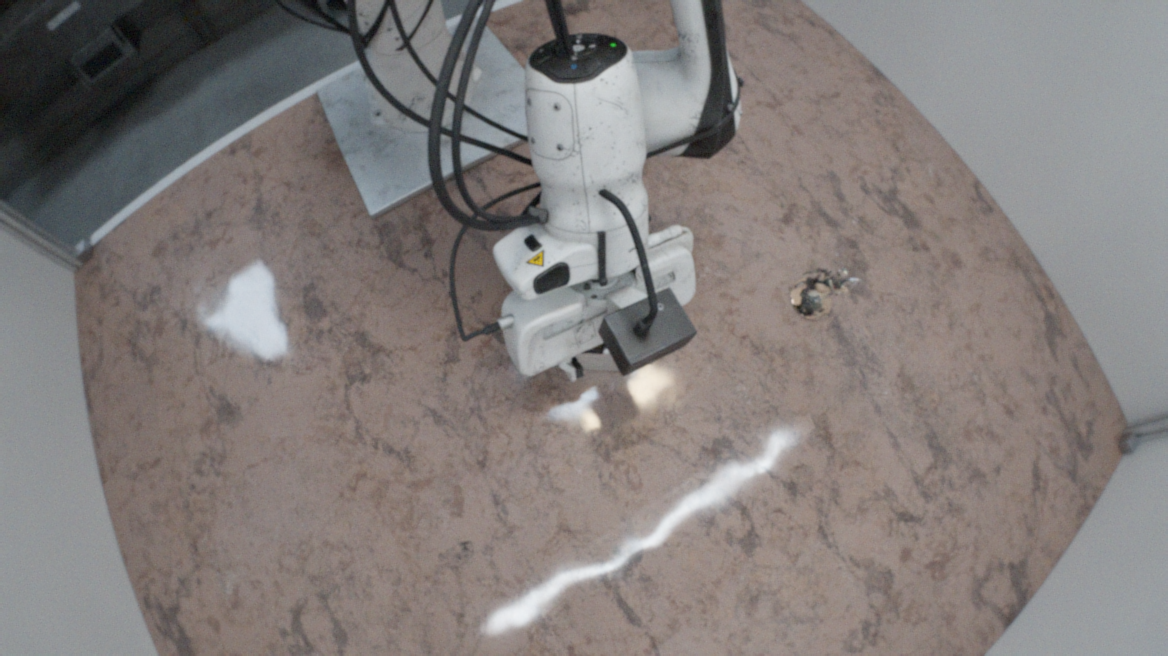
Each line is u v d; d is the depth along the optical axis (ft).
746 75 2.446
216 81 6.330
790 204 2.180
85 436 1.750
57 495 1.408
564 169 1.105
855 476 1.795
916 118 2.406
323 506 1.753
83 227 5.521
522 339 1.402
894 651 1.559
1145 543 1.182
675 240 1.540
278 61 6.386
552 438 1.850
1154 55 1.003
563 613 1.648
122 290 2.045
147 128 6.093
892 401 1.889
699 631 1.623
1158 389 1.567
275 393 1.890
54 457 1.483
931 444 1.828
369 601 1.644
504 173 2.216
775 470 1.809
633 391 1.907
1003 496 1.741
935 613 1.598
